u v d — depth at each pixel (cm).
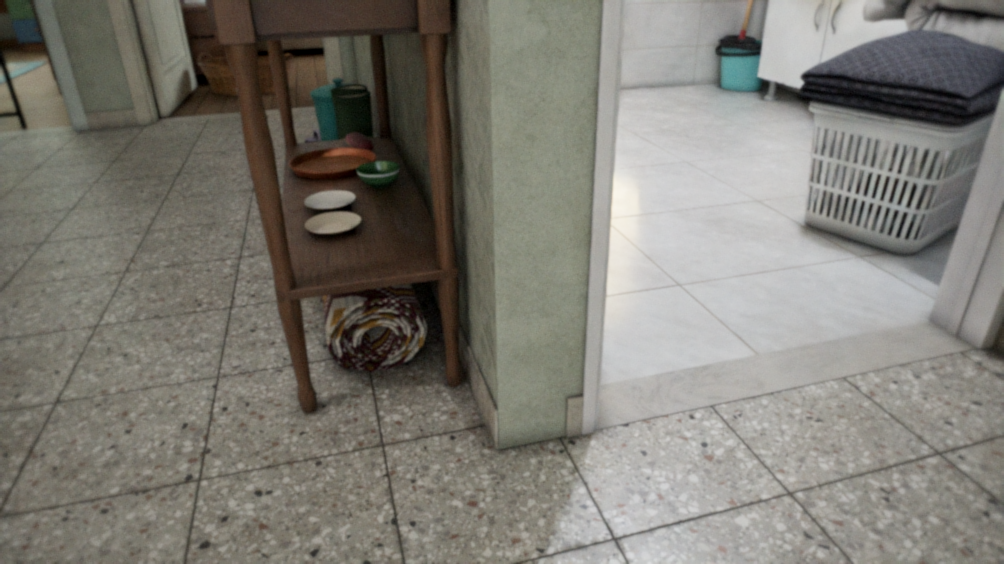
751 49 363.8
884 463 105.7
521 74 82.8
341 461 108.2
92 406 122.0
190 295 161.7
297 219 136.4
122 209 217.5
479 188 96.9
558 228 94.3
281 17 90.1
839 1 293.9
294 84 419.6
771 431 113.4
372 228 131.3
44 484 103.8
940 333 140.7
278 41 174.9
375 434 114.2
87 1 296.8
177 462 108.3
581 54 83.8
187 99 383.2
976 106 149.0
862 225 181.5
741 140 283.5
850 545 91.3
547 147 88.2
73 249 188.4
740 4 386.8
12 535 94.4
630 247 183.7
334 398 123.6
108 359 136.3
